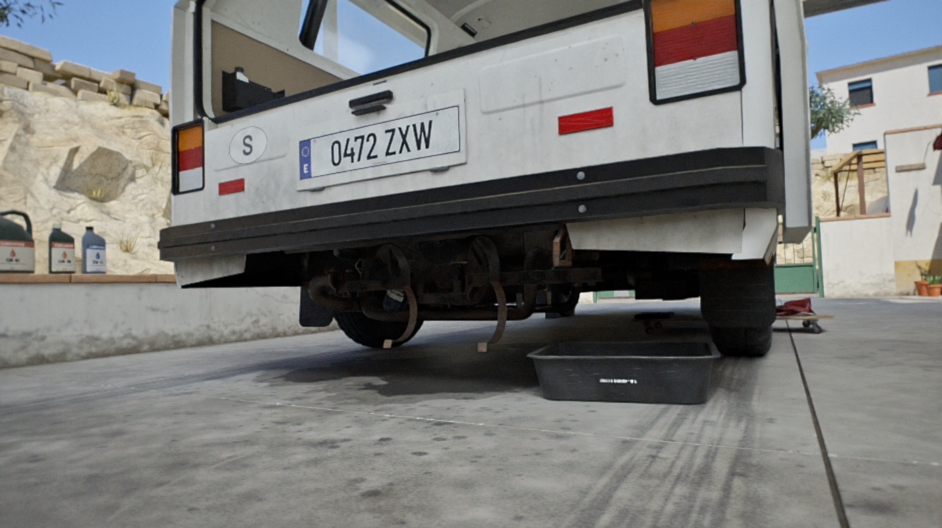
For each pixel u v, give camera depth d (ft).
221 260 5.571
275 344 9.884
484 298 5.488
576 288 6.330
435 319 5.696
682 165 3.249
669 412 3.603
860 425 3.073
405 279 5.408
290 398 4.588
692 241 3.417
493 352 7.443
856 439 2.812
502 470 2.578
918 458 2.468
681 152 3.321
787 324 10.282
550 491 2.287
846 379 4.470
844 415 3.313
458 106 4.215
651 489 2.261
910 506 1.959
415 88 4.446
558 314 15.208
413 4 9.323
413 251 5.628
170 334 9.519
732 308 5.013
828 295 22.210
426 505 2.184
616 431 3.189
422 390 4.761
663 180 3.282
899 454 2.539
